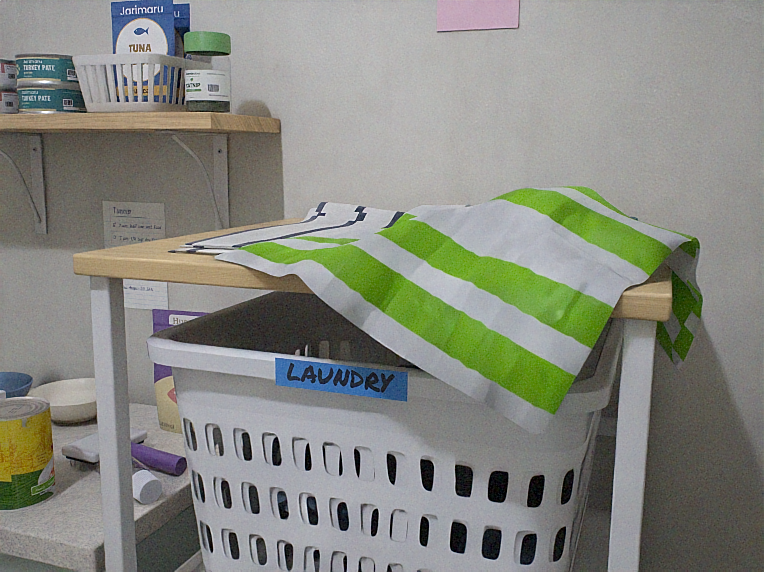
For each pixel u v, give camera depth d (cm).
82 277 118.1
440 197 96.4
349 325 96.4
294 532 65.1
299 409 62.0
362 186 99.8
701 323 88.0
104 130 98.4
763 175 83.4
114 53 99.0
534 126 91.0
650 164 87.2
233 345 78.3
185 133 96.0
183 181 109.1
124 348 66.0
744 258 85.3
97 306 64.2
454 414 57.3
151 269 60.5
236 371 61.7
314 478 63.1
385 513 61.5
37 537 75.3
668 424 91.0
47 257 119.9
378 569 63.0
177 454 95.6
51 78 97.6
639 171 87.7
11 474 79.4
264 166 104.3
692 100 84.7
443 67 93.7
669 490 92.2
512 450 56.3
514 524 57.7
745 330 86.5
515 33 90.1
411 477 59.9
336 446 61.9
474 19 91.3
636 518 51.2
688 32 83.8
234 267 57.9
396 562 62.2
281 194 104.0
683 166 86.0
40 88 97.5
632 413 50.2
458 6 91.7
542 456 55.8
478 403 55.0
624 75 86.7
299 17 99.2
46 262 120.2
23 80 97.9
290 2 99.3
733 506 89.9
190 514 88.3
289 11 99.5
